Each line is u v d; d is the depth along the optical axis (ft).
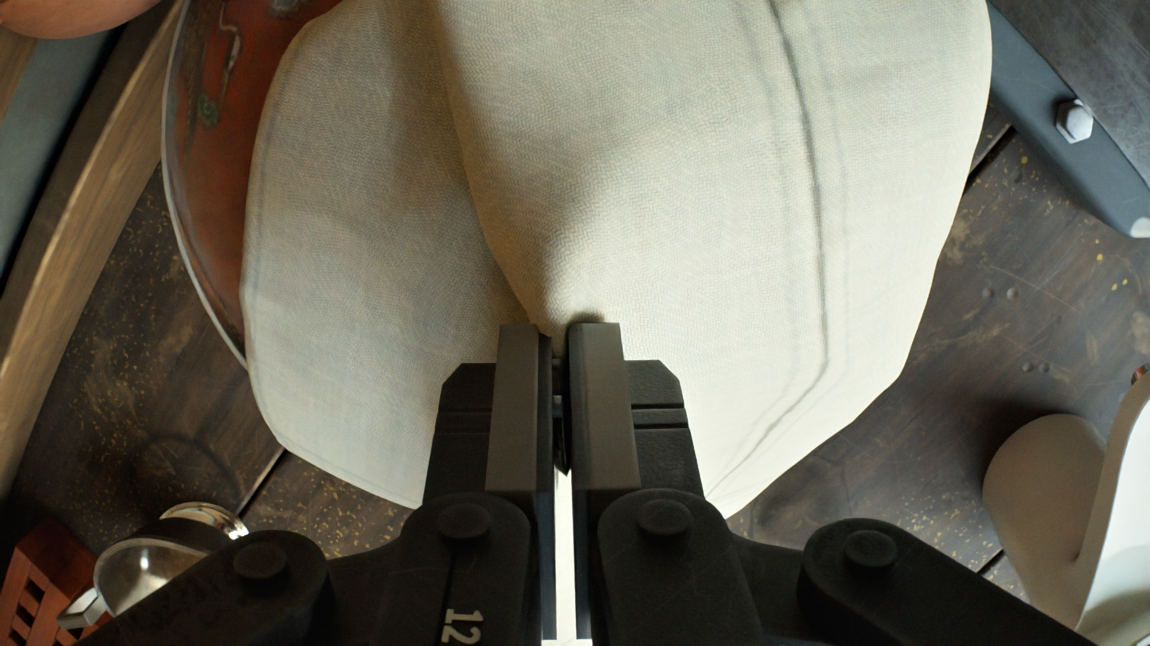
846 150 0.444
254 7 0.514
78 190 1.100
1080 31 0.974
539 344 0.380
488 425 0.353
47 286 1.196
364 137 0.462
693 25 0.424
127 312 1.406
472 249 0.474
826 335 0.476
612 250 0.398
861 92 0.443
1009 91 1.023
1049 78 1.008
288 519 1.485
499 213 0.406
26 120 0.977
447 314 0.505
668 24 0.421
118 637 0.228
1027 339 1.224
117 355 1.436
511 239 0.401
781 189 0.433
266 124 0.492
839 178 0.445
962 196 1.176
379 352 0.539
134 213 1.347
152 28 1.012
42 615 1.493
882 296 0.501
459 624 0.242
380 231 0.482
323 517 1.472
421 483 0.633
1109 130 1.007
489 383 0.379
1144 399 0.717
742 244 0.430
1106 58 0.978
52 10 0.472
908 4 0.446
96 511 1.557
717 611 0.245
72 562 1.530
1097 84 0.992
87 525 1.574
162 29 1.014
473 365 0.392
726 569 0.259
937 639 0.229
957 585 0.247
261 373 0.600
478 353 0.521
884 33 0.444
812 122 0.436
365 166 0.468
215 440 1.458
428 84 0.446
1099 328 1.201
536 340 0.383
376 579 0.279
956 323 1.232
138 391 1.451
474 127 0.411
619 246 0.399
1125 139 1.007
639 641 0.236
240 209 0.548
